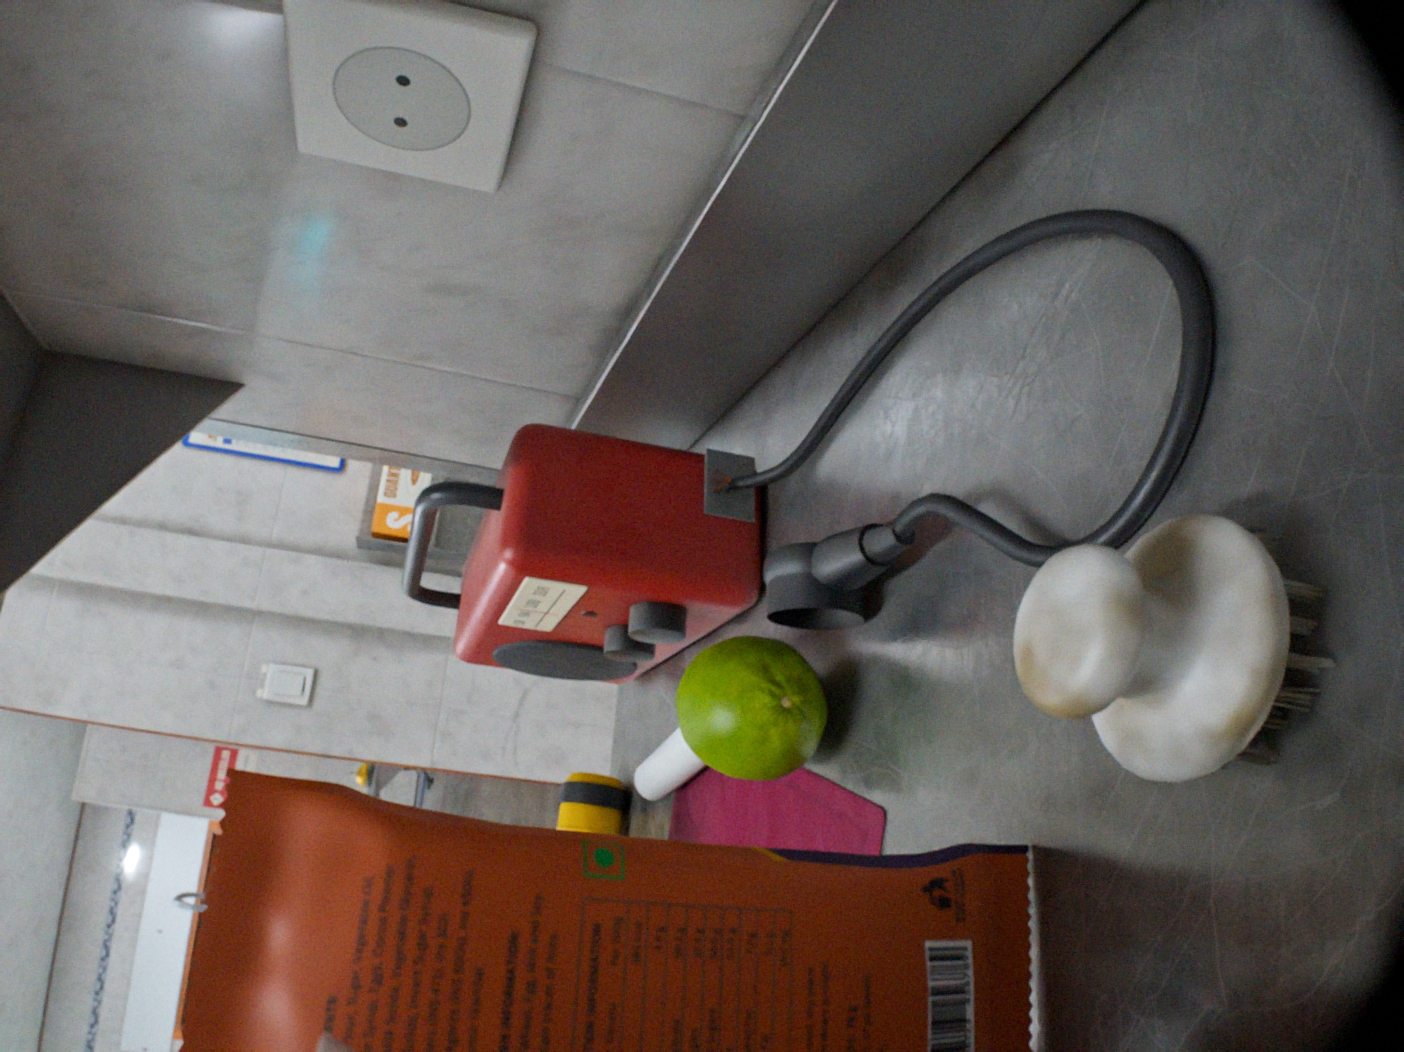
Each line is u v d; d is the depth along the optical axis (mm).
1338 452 140
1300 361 151
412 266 408
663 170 323
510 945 155
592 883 163
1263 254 161
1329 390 143
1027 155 248
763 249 336
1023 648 153
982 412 255
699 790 427
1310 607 142
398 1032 146
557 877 161
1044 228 228
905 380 303
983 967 182
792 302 369
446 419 586
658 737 506
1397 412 128
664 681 513
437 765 1559
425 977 150
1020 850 203
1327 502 142
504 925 156
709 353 421
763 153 284
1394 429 129
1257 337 162
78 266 436
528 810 2689
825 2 226
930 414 283
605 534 379
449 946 152
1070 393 218
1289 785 140
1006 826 214
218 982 152
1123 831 177
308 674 1546
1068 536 211
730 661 302
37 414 531
